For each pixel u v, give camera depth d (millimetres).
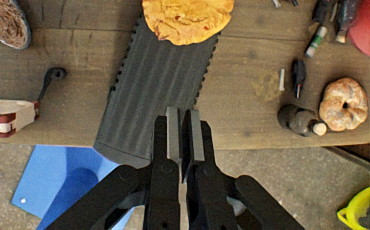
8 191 1285
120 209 138
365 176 1515
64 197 1008
